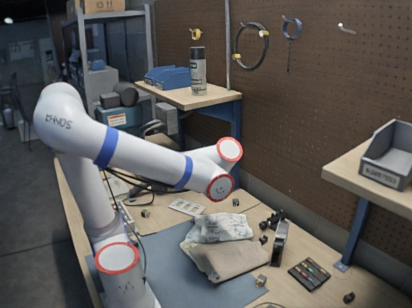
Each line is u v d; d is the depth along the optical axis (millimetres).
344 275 744
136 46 2283
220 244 913
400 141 566
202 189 663
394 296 607
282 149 1032
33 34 9397
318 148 878
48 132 494
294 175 996
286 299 701
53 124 492
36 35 9464
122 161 551
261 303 697
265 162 1131
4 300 1459
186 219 1120
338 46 743
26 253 1956
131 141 567
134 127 1645
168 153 615
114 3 1949
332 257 831
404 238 615
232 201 1202
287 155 1013
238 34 1054
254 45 1060
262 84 1065
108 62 3087
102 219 709
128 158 554
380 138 533
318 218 952
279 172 1066
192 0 1374
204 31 1339
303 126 922
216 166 705
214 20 1250
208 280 804
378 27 618
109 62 3086
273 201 1161
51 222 2383
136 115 1618
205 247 913
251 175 1269
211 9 1252
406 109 591
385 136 552
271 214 1017
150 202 1222
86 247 957
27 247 2026
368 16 636
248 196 1251
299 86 907
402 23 555
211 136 1468
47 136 498
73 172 646
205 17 1307
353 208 777
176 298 740
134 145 566
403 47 568
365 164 487
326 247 883
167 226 1081
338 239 868
